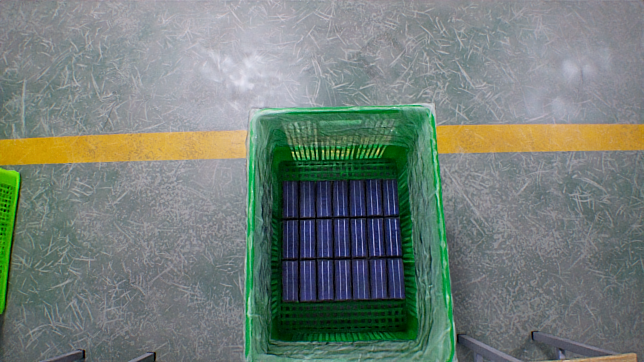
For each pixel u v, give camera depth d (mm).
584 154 1356
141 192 1334
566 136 1373
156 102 1416
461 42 1468
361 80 1431
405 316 1213
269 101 1413
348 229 1090
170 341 1214
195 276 1265
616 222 1294
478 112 1397
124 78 1442
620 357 775
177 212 1317
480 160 1353
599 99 1409
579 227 1292
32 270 1268
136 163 1360
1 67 1467
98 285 1257
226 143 1375
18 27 1513
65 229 1304
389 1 1514
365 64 1447
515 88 1420
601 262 1262
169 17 1506
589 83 1426
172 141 1378
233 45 1471
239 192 1332
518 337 1208
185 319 1231
